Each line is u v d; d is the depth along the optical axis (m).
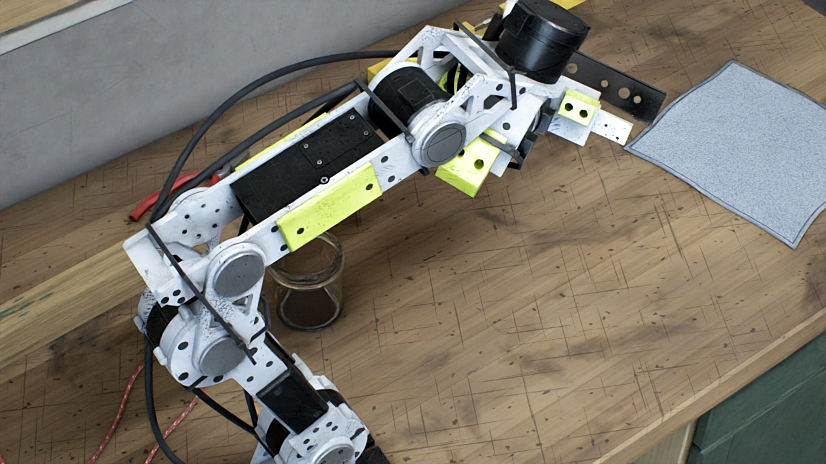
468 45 1.054
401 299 1.554
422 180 1.694
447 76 1.116
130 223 1.637
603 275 1.582
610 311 1.543
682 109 1.792
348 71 1.846
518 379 1.473
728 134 1.758
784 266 1.594
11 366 1.478
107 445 1.405
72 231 1.627
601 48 1.887
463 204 1.664
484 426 1.428
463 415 1.438
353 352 1.498
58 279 1.493
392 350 1.500
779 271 1.588
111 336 1.511
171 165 1.711
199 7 1.659
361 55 1.107
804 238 1.627
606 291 1.564
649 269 1.589
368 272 1.583
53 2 1.497
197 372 1.045
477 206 1.662
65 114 1.629
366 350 1.500
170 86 1.708
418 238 1.623
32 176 1.655
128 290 1.540
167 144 1.739
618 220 1.647
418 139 1.007
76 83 1.610
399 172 1.027
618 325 1.528
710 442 1.643
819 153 1.733
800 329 1.530
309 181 1.002
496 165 1.082
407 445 1.410
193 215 1.017
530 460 1.397
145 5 1.604
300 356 1.493
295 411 1.143
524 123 1.063
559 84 1.077
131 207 1.657
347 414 1.211
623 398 1.455
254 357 1.073
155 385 1.462
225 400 1.449
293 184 1.004
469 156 1.071
